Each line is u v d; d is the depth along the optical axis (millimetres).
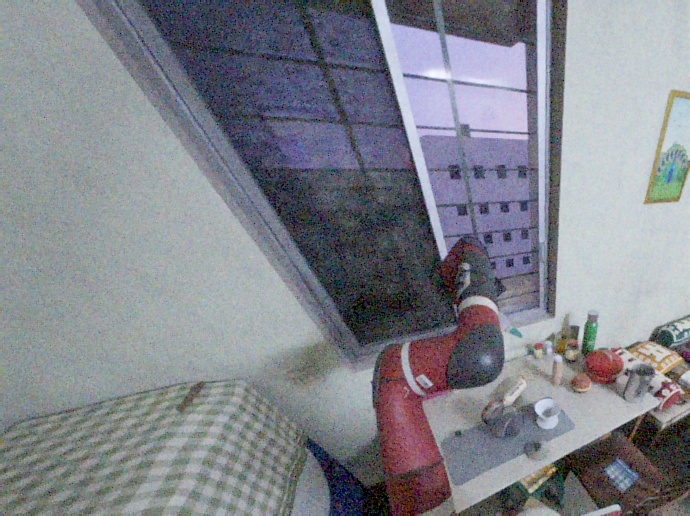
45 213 550
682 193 1425
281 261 835
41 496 525
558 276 1340
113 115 524
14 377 660
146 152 566
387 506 1582
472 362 401
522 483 1230
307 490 993
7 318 604
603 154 1075
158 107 554
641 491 1232
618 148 1091
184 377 829
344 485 1175
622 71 929
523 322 1465
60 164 527
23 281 585
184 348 788
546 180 1096
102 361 719
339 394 1127
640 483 1266
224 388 818
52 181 534
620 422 1148
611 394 1289
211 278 728
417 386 412
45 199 541
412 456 411
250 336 851
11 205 527
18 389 675
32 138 499
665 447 1919
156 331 737
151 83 561
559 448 1041
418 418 436
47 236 567
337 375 1073
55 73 475
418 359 397
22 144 498
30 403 699
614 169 1139
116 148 547
